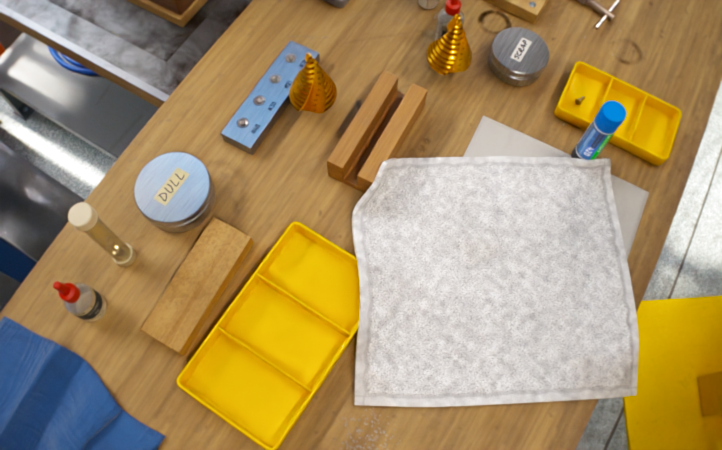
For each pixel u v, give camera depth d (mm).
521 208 611
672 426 1352
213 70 677
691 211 1576
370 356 552
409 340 561
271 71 657
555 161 629
